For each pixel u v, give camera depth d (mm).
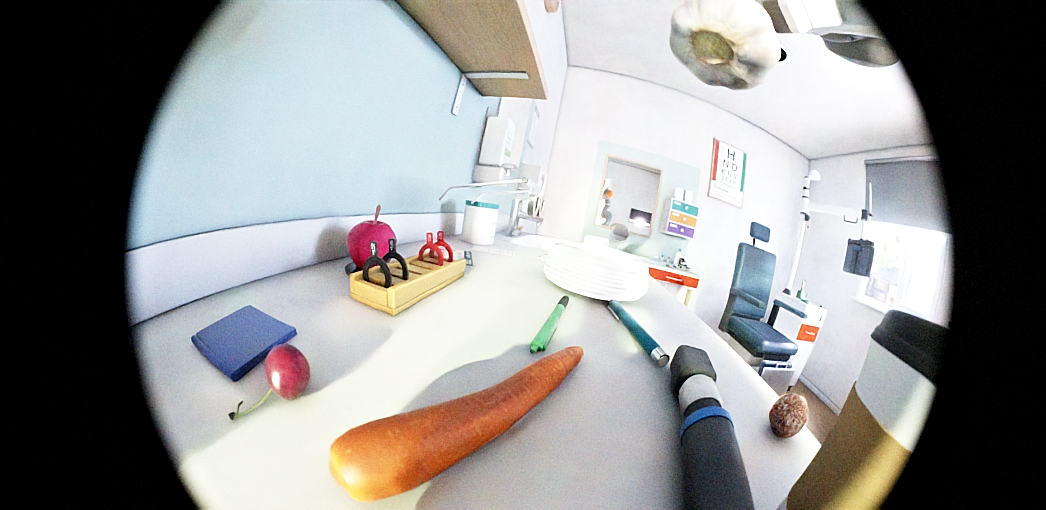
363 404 92
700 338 254
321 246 245
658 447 100
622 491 75
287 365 67
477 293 279
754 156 1796
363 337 144
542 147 1715
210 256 85
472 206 558
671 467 86
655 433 111
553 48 1238
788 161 1697
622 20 1112
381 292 182
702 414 93
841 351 1012
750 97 1338
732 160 1852
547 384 124
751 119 1652
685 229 1932
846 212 848
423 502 57
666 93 1843
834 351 1103
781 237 1898
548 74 1310
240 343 72
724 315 1489
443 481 69
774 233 1910
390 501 52
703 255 2113
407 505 54
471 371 146
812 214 1645
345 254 293
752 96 1308
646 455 95
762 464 73
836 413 815
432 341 167
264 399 56
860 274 707
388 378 117
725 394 146
